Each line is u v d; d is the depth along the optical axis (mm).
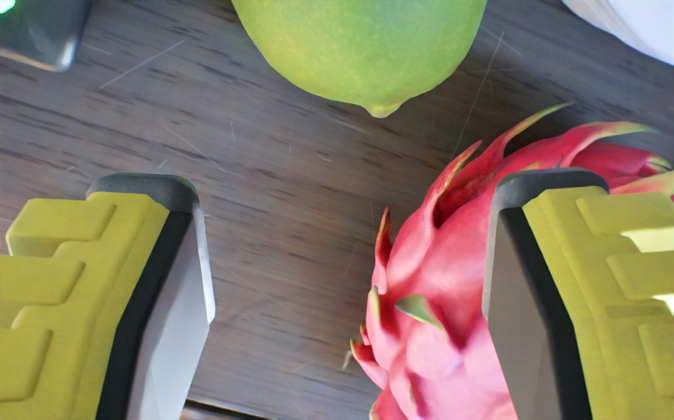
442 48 196
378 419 237
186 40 242
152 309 96
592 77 270
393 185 269
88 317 93
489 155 235
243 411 287
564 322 93
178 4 239
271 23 196
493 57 262
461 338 210
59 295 95
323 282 276
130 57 241
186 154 253
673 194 195
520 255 102
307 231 269
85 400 85
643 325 89
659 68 274
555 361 89
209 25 242
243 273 270
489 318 118
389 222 252
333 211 268
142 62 242
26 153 244
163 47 242
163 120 249
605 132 213
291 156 260
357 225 272
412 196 272
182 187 111
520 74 265
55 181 249
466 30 197
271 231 267
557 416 85
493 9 257
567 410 83
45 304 94
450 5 190
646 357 86
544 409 92
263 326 277
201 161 255
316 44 192
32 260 99
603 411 82
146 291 98
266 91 252
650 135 281
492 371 203
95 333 92
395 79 197
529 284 98
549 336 91
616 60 270
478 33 258
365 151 264
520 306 102
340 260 275
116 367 89
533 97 269
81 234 103
